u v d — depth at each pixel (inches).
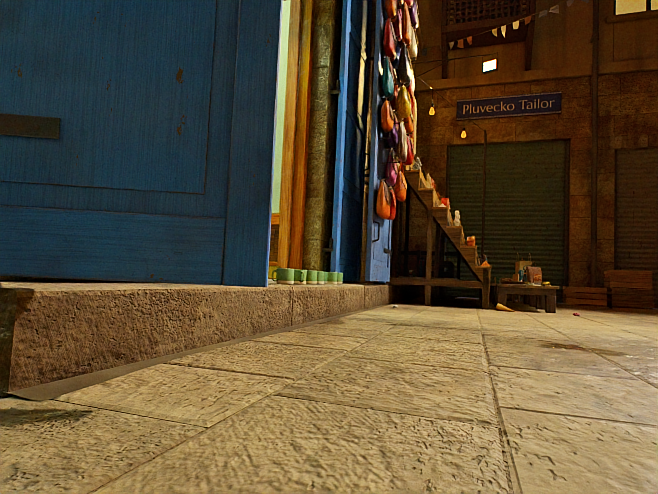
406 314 117.58
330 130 130.57
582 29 267.33
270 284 76.35
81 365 35.28
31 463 19.78
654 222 251.39
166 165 32.34
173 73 32.77
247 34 33.22
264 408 29.42
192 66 32.95
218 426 25.58
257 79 33.11
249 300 61.62
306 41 127.81
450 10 294.32
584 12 267.67
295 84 126.01
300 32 128.25
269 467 20.46
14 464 19.60
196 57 33.02
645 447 25.39
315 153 127.49
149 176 32.17
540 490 19.43
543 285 158.27
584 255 257.06
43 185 31.53
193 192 32.43
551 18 273.50
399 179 134.25
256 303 63.74
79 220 31.24
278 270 84.09
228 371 40.60
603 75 260.84
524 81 273.90
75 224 31.20
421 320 101.49
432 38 296.87
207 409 28.66
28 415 26.01
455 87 286.76
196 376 37.54
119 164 31.99
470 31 269.52
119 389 32.42
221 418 27.34
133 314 40.63
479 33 271.23
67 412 26.86
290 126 125.50
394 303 169.36
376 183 134.12
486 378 42.35
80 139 31.81
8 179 31.14
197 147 32.65
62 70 31.95
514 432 26.94
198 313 50.15
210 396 31.69
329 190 131.00
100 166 31.85
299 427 26.05
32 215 30.93
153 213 32.22
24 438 22.56
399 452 22.98
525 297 219.93
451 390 36.74
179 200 32.47
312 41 129.20
